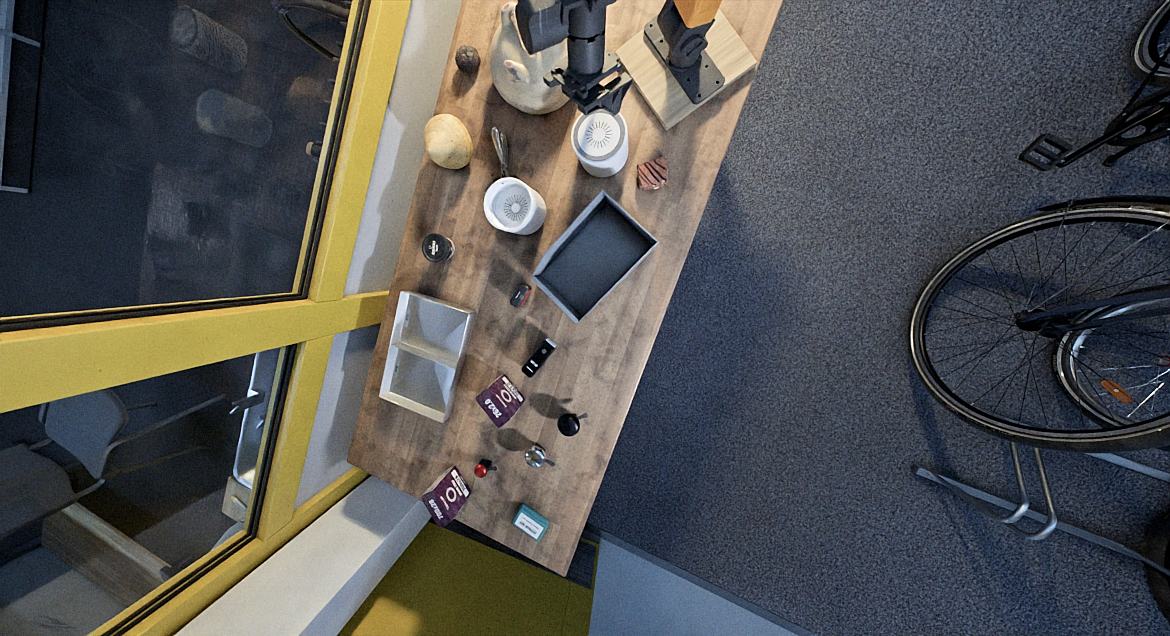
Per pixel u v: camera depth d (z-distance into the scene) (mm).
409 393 952
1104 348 1219
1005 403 1295
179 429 2336
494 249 867
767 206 1427
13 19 2215
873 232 1349
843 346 1402
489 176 856
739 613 1577
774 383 1471
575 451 858
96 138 2309
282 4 1073
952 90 1261
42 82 2390
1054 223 1018
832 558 1470
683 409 1566
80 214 2402
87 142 2331
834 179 1366
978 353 1302
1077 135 1193
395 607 1237
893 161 1318
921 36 1270
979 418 1046
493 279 874
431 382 933
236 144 2040
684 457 1581
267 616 838
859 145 1339
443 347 917
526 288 814
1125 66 1153
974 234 1278
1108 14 1153
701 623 1620
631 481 1646
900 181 1317
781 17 1366
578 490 864
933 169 1291
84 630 2169
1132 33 1143
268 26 1926
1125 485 1233
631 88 764
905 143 1305
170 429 2356
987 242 1162
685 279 1522
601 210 795
